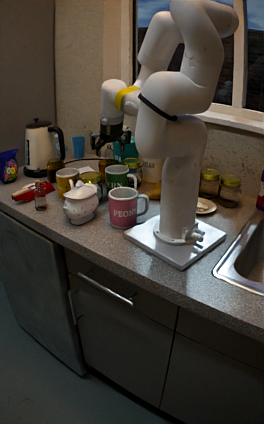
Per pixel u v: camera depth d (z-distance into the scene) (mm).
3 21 1039
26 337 1515
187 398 851
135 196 812
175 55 4562
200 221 849
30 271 1075
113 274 806
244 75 997
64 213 926
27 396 1168
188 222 732
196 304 599
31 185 1048
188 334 713
